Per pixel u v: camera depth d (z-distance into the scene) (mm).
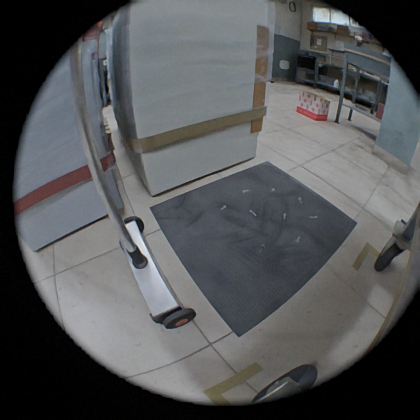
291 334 358
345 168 982
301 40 4332
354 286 443
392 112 921
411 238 319
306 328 366
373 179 913
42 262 422
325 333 344
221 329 378
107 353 268
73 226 537
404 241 331
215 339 356
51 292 349
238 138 836
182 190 784
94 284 425
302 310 410
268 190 792
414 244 209
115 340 308
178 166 723
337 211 697
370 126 1960
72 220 526
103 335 308
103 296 403
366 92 3547
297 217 673
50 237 473
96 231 585
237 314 407
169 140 628
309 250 560
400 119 882
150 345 322
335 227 631
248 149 914
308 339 340
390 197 784
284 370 278
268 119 1557
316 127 1514
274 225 645
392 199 771
